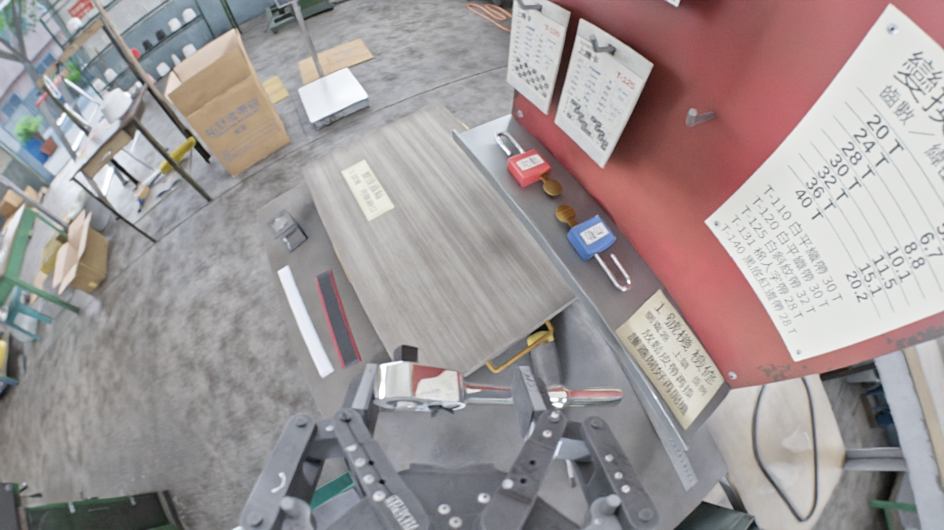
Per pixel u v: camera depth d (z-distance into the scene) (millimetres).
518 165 336
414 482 89
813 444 291
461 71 2010
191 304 1312
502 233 399
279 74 2175
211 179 1682
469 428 360
